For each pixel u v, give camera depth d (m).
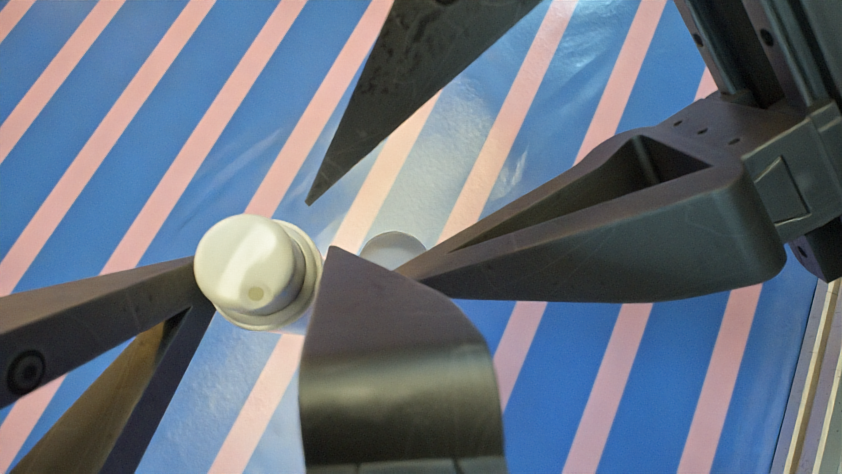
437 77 0.081
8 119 0.306
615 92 0.320
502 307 0.280
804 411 0.256
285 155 0.303
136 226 0.289
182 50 0.322
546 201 0.112
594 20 0.335
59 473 0.075
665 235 0.081
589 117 0.314
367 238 0.290
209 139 0.305
